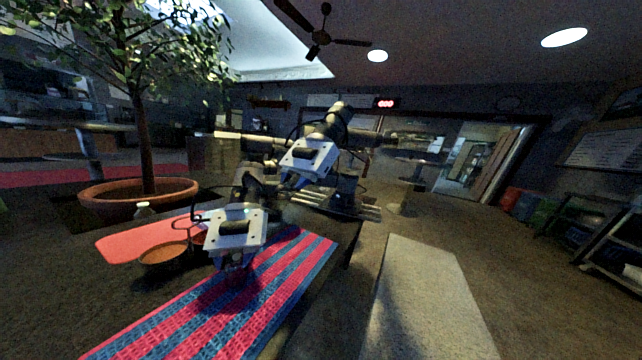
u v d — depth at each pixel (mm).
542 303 1039
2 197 845
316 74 3750
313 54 2125
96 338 215
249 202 331
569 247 1582
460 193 3948
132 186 1097
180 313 254
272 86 4874
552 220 1867
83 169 2264
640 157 1746
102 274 300
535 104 2682
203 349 217
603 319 982
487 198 3221
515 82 2728
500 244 1724
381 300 554
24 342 203
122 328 229
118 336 218
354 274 1071
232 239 291
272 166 742
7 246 570
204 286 301
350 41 1749
